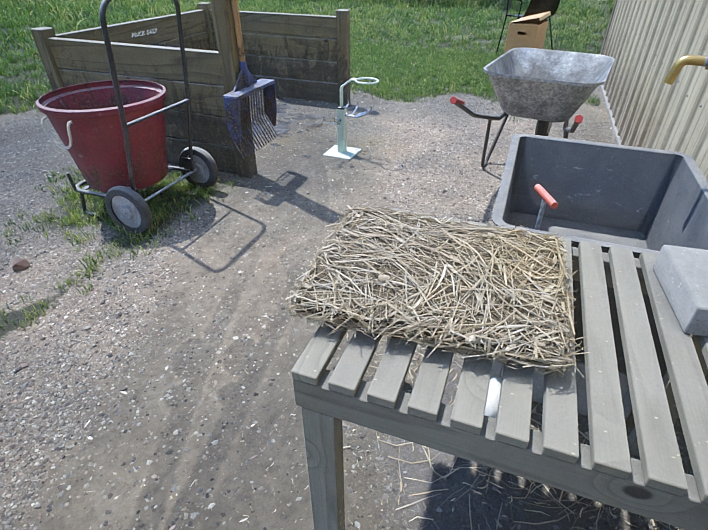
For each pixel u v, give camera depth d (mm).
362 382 707
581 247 994
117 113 1985
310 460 831
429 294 748
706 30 1965
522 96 2539
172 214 2375
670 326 788
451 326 696
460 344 687
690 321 758
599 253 975
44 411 1371
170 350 1579
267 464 1236
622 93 3547
